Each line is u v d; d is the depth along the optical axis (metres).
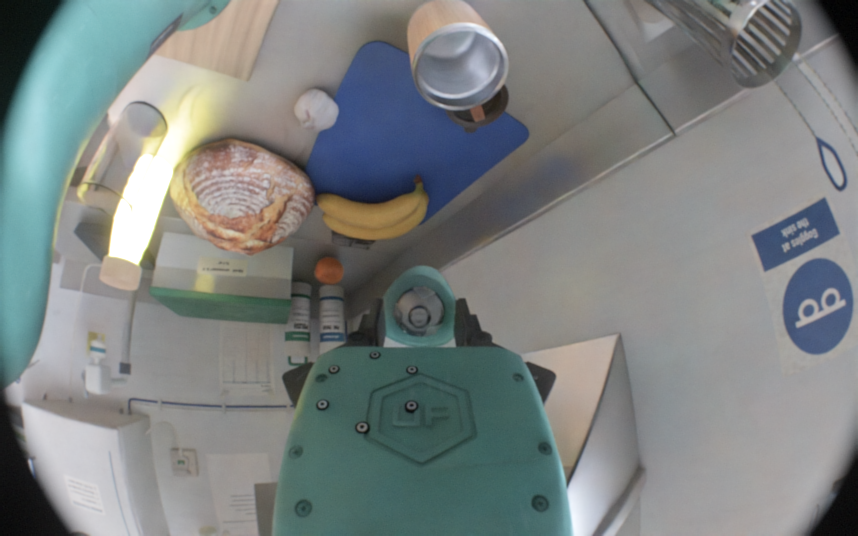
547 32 0.225
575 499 0.148
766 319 0.156
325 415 0.084
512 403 0.094
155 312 0.601
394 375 0.105
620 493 0.188
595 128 0.331
